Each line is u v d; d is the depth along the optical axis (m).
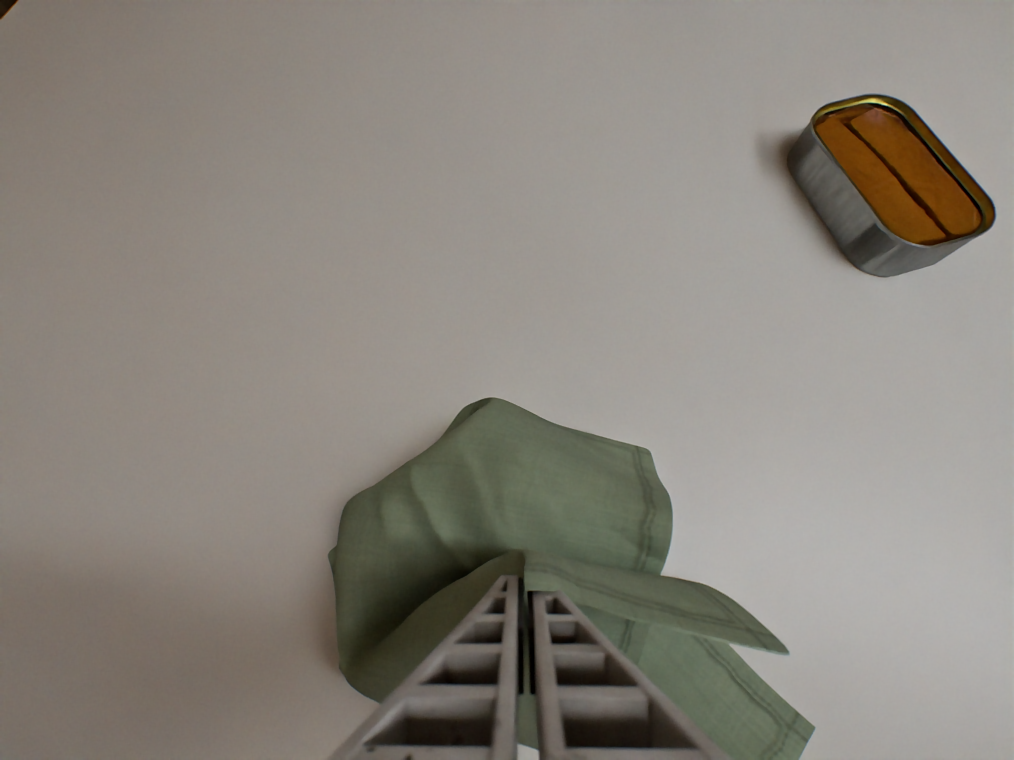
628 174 0.275
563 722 0.053
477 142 0.289
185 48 0.333
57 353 0.246
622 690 0.055
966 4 0.318
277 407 0.230
